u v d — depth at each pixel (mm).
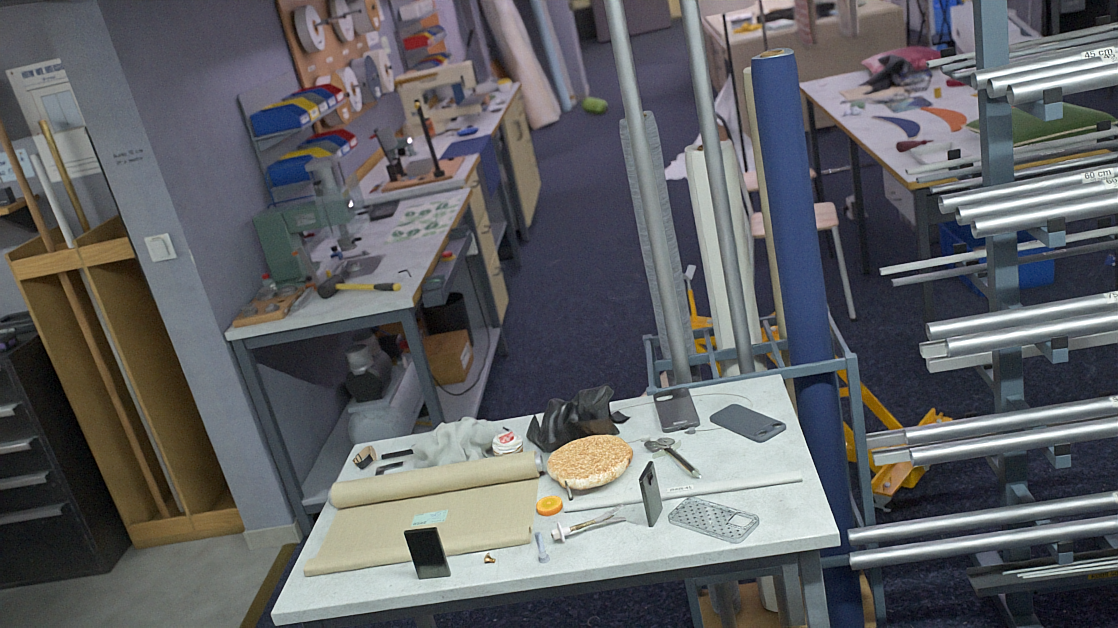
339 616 1699
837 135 7347
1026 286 4202
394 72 6181
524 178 6673
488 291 4636
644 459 1917
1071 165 2058
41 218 3329
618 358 4457
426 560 1684
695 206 2233
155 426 3570
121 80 2956
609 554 1653
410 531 1675
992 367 2304
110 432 3722
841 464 2288
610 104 10749
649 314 4866
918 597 2611
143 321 3615
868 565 2091
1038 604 2495
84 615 3420
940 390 3580
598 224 6528
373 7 5317
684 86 10793
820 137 7402
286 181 3839
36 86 3466
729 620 2499
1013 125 3502
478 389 4087
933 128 4018
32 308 3404
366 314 3206
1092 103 6659
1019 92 1700
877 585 2350
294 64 4418
